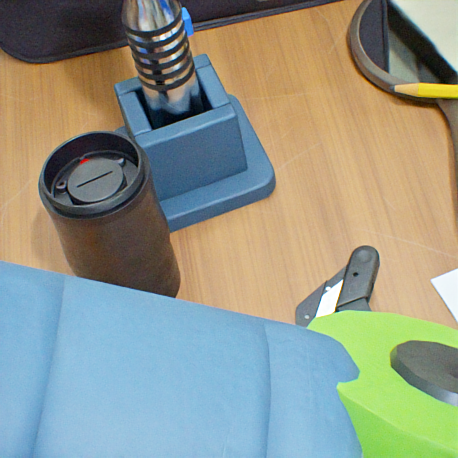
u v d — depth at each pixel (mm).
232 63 675
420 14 663
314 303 543
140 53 542
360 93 642
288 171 612
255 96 653
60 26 676
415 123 621
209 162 585
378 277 557
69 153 527
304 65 664
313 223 585
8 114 675
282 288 561
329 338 51
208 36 694
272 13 695
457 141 593
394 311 543
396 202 586
